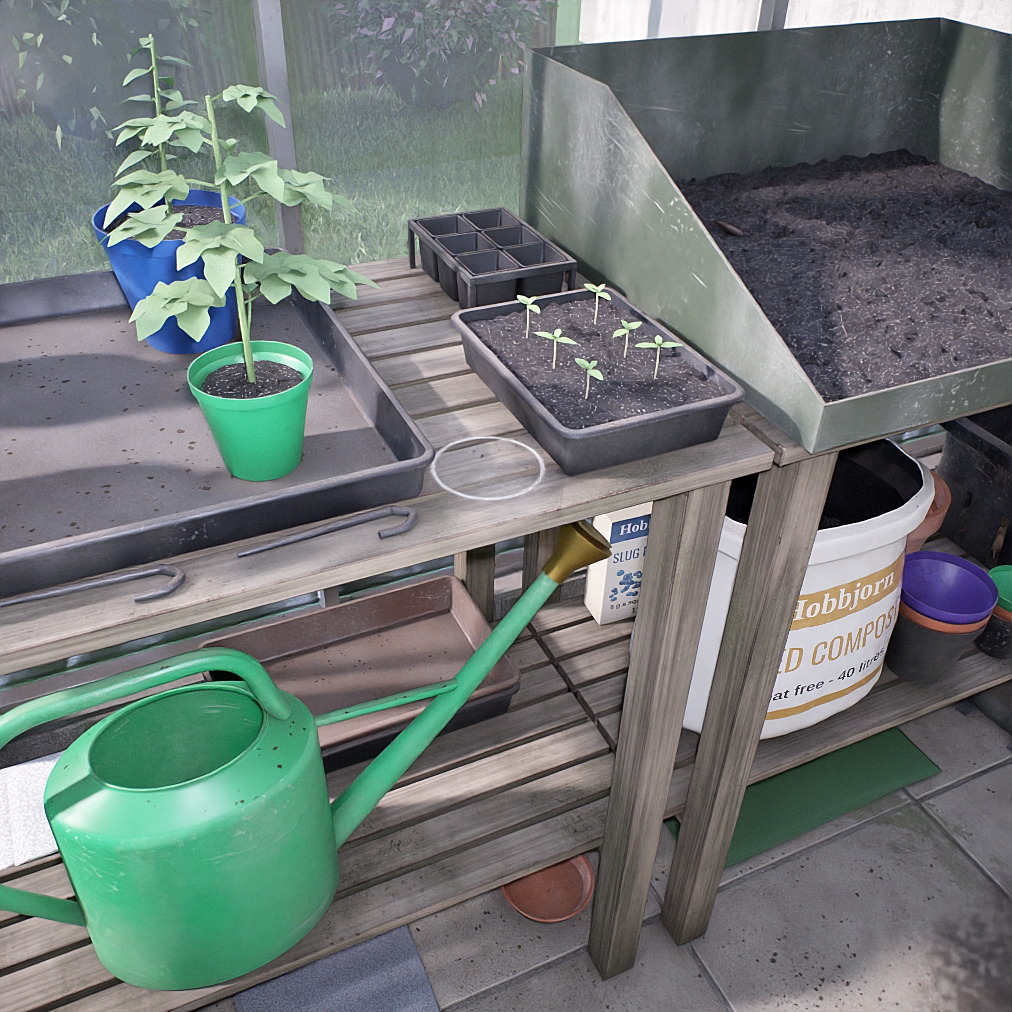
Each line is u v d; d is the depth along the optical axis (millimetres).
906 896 1360
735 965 1274
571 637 1401
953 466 1545
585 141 998
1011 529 1476
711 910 1271
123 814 847
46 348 899
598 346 846
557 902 1334
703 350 895
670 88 1168
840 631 1158
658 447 773
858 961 1282
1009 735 1599
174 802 853
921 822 1459
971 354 865
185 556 675
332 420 809
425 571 1513
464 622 1371
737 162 1269
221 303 622
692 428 775
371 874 1089
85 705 823
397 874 1101
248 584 648
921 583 1357
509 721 1273
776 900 1350
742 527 1060
